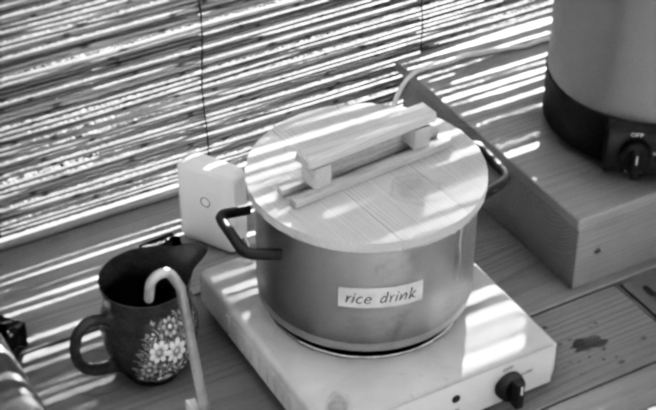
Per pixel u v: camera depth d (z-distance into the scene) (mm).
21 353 1676
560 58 1749
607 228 1735
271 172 1565
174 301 1561
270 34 1847
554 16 1752
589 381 1644
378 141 1540
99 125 1789
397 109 1658
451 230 1502
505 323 1625
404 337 1562
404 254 1498
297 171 1567
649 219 1765
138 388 1633
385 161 1566
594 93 1719
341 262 1501
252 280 1680
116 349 1590
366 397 1537
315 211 1514
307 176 1527
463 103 1876
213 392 1628
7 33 1669
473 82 1913
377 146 1602
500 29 2015
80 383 1638
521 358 1582
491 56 1962
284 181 1553
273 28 1844
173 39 1781
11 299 1746
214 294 1672
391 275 1510
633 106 1703
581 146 1766
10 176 1767
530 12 2040
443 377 1560
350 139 1529
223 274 1688
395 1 1914
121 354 1590
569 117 1764
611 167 1733
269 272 1574
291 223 1498
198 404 1446
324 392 1542
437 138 1614
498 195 1843
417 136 1571
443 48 1977
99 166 1821
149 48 1770
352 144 1525
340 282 1516
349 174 1547
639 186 1742
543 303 1744
